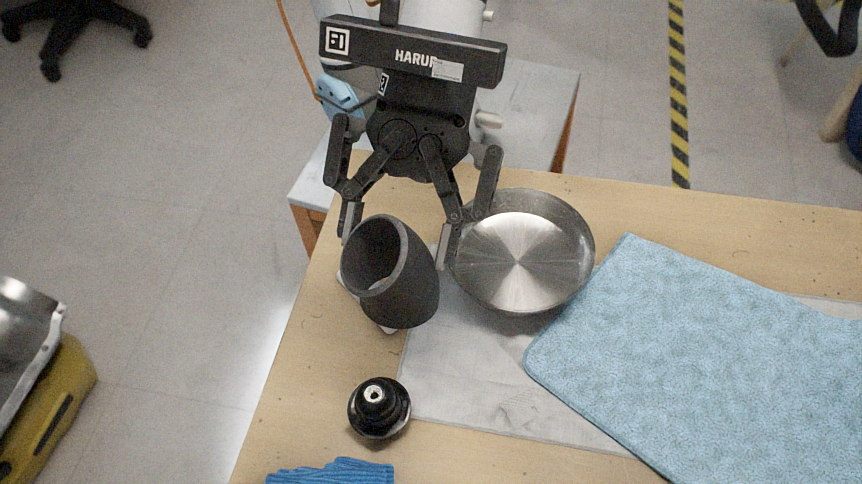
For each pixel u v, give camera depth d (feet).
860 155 5.539
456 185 1.712
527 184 2.449
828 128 5.873
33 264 5.588
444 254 1.665
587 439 1.886
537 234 2.262
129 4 7.725
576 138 6.126
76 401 4.639
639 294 2.119
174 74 6.942
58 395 4.437
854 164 5.788
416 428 1.933
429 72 1.403
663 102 6.346
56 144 6.420
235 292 5.327
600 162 5.942
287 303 5.243
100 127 6.528
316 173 3.191
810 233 2.262
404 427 1.936
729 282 2.102
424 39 1.376
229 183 6.012
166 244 5.643
